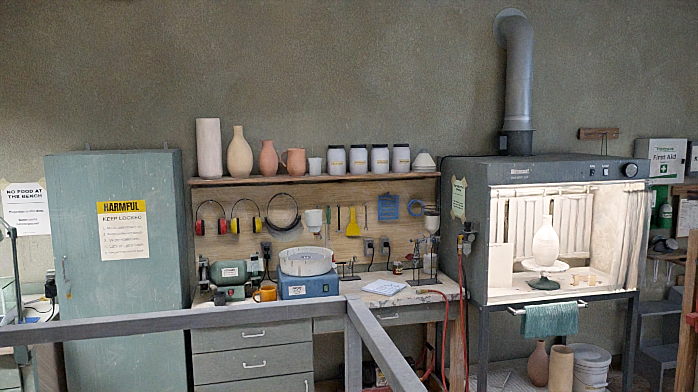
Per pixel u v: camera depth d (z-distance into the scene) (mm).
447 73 2965
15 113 2486
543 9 3044
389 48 2864
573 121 3205
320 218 2632
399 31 2863
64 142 2555
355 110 2873
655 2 3213
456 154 3055
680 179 3315
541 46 3077
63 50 2493
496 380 3012
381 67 2870
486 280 2503
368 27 2819
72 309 2305
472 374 3061
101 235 2285
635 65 3248
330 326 2510
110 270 2317
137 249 2330
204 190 2732
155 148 2658
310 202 2876
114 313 2349
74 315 2310
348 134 2884
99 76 2546
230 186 2769
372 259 2901
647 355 3236
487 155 2932
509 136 2941
